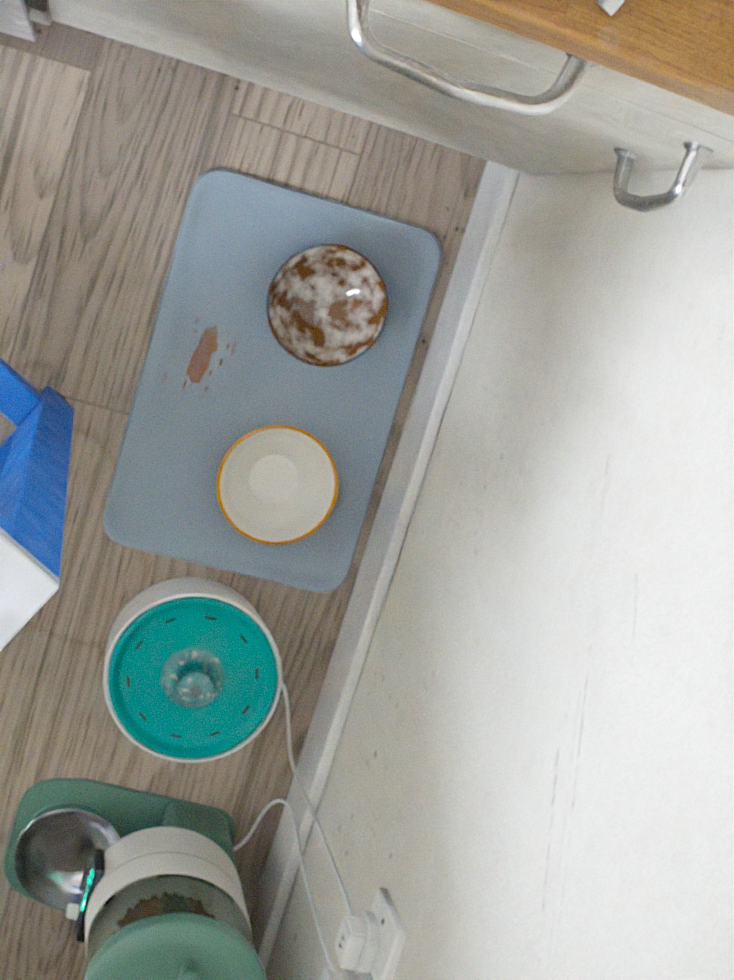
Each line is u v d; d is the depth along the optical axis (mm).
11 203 1434
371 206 1504
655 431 961
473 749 1133
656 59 606
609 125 927
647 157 1014
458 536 1318
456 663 1229
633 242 1089
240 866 1631
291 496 1542
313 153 1481
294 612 1580
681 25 604
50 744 1558
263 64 1157
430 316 1541
